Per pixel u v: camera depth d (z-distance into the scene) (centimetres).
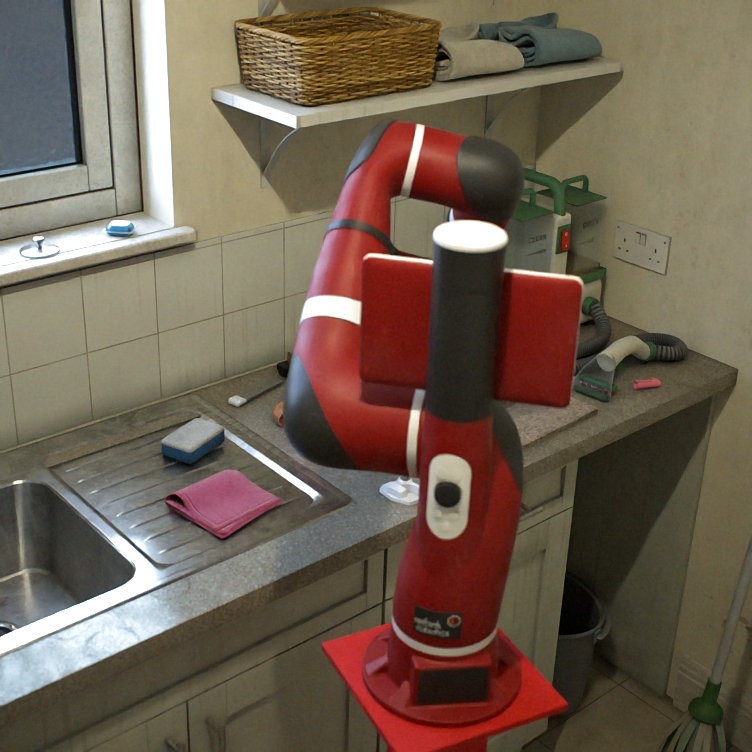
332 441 146.6
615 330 269.0
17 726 162.3
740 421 255.7
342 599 199.1
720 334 253.9
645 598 288.5
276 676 193.5
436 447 137.7
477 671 146.8
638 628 293.0
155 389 230.4
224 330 236.6
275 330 245.6
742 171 239.6
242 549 185.9
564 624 298.4
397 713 147.6
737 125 237.8
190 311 229.5
